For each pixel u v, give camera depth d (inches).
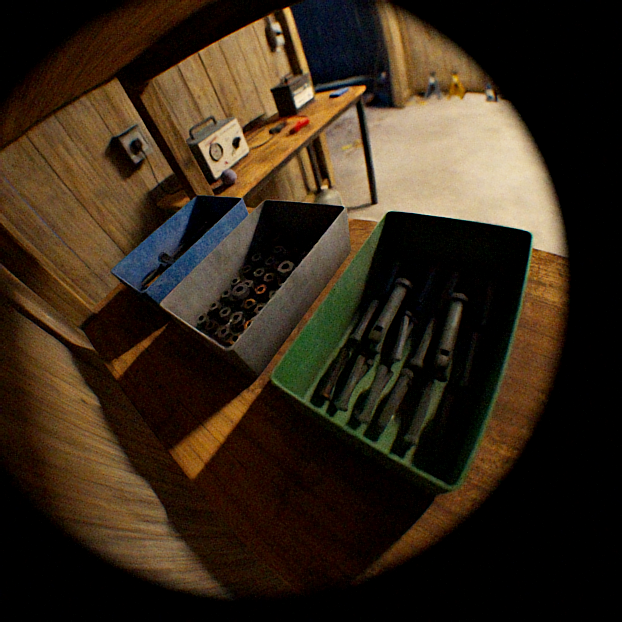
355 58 160.55
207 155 42.38
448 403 8.06
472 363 8.52
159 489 12.15
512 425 7.40
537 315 9.20
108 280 49.34
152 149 46.10
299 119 52.52
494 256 10.17
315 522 7.97
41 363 14.17
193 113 51.77
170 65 16.22
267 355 12.32
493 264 10.42
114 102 41.52
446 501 6.93
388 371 9.88
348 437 7.60
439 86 109.26
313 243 16.20
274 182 72.66
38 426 8.94
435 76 103.22
